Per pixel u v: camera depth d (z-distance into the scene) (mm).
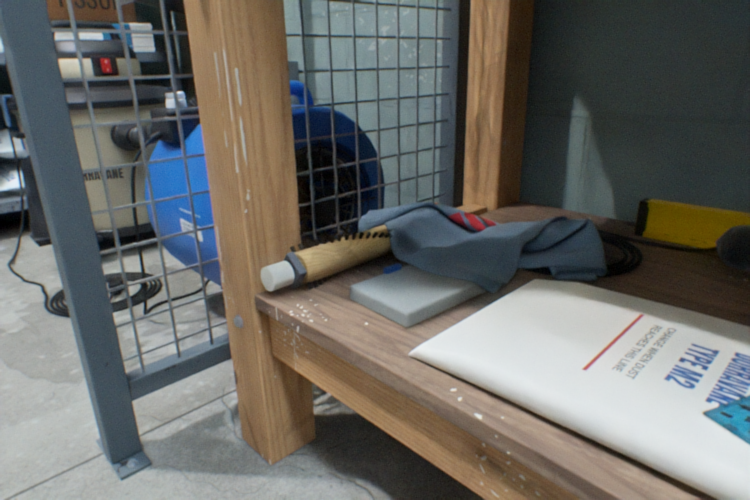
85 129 1277
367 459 676
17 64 504
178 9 1731
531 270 627
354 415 761
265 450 668
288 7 1345
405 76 1114
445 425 424
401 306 508
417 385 413
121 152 1332
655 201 725
